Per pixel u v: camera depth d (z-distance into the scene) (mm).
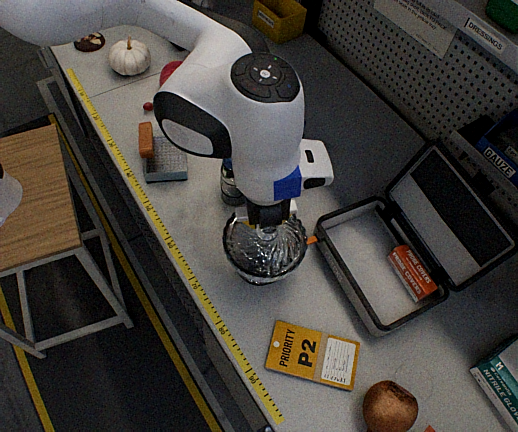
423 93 986
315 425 635
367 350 706
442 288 718
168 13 481
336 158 938
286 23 1103
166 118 441
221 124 426
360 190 894
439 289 726
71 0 422
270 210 561
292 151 453
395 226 794
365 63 1111
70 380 1446
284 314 732
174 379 1481
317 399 657
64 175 1043
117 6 468
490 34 558
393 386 603
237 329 711
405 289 759
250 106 388
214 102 416
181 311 1628
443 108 953
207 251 788
